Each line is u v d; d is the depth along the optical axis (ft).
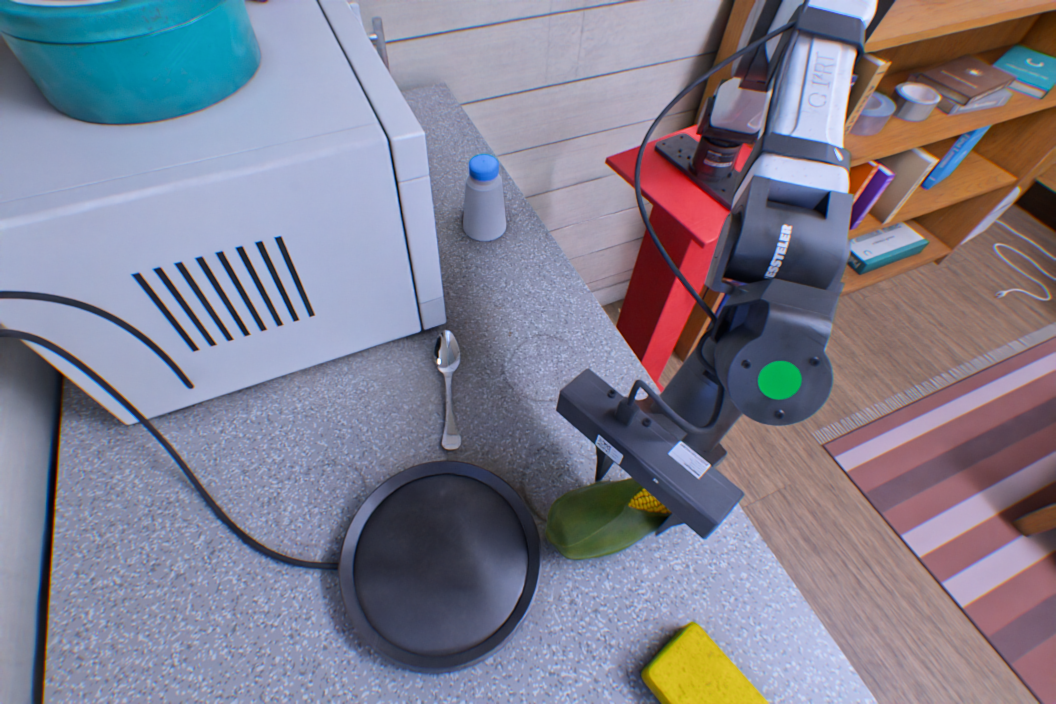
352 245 1.599
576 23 3.375
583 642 1.486
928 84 4.508
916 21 3.239
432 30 3.046
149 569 1.568
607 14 3.414
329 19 1.793
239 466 1.764
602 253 5.378
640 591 1.568
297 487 1.727
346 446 1.817
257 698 1.389
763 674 1.451
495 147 3.850
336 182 1.414
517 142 3.895
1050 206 7.411
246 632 1.478
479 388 1.967
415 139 1.413
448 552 1.570
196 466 1.760
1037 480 4.976
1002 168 5.744
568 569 1.600
